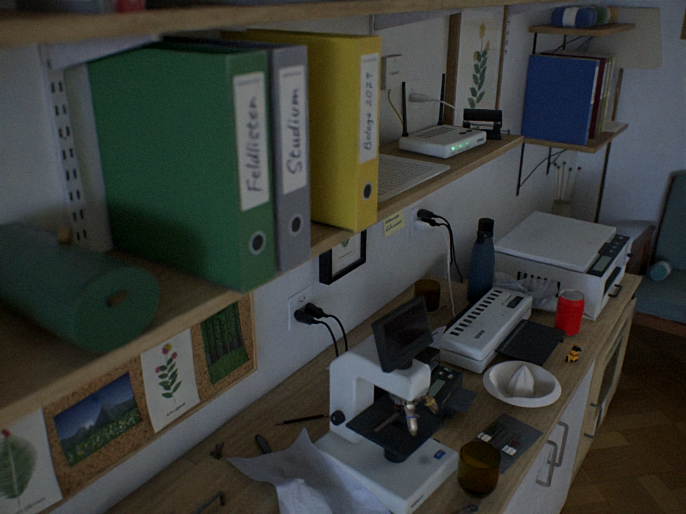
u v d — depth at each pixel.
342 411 1.253
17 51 0.834
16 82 0.844
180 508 1.115
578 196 3.472
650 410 2.652
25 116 0.866
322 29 1.358
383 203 1.230
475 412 1.438
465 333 1.616
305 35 1.007
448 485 1.230
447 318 1.832
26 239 0.797
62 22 0.595
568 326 1.721
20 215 0.894
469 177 2.223
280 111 0.849
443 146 1.509
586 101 2.340
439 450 1.244
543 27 2.330
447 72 1.883
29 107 0.867
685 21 2.877
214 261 0.887
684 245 2.956
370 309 1.842
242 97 0.784
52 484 1.026
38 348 0.748
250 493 1.150
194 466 1.273
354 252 1.649
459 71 1.911
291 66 0.847
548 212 3.179
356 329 1.773
